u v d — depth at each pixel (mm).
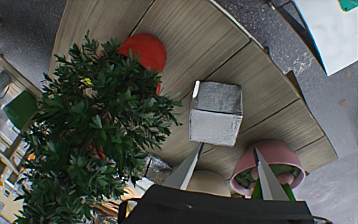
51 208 128
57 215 117
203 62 317
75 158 133
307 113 338
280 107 345
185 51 309
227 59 305
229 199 69
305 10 253
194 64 323
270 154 348
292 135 389
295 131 379
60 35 323
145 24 287
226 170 536
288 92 318
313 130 364
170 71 343
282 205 62
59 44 340
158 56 273
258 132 404
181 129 447
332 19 243
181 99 388
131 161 183
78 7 276
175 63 329
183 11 261
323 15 246
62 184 137
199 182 495
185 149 499
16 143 915
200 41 291
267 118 372
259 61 292
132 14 277
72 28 309
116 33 306
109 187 170
